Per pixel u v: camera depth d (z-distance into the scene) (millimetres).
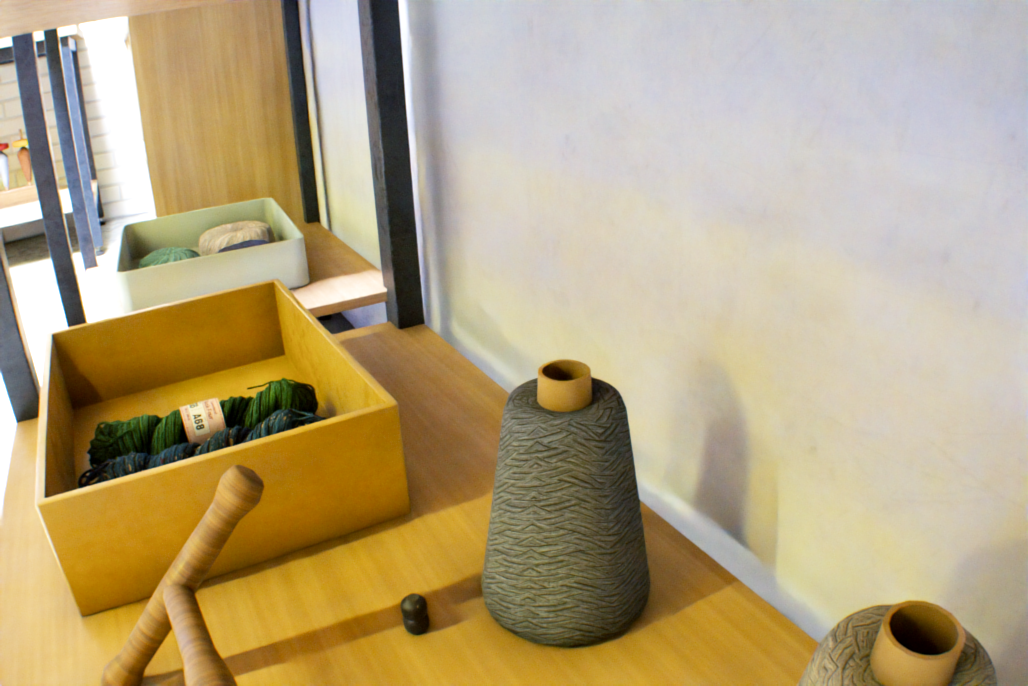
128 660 455
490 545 530
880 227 427
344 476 622
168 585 458
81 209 1346
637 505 513
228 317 928
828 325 483
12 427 1253
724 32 504
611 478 482
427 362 959
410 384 905
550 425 471
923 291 408
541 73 734
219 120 1510
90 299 1212
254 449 575
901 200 408
